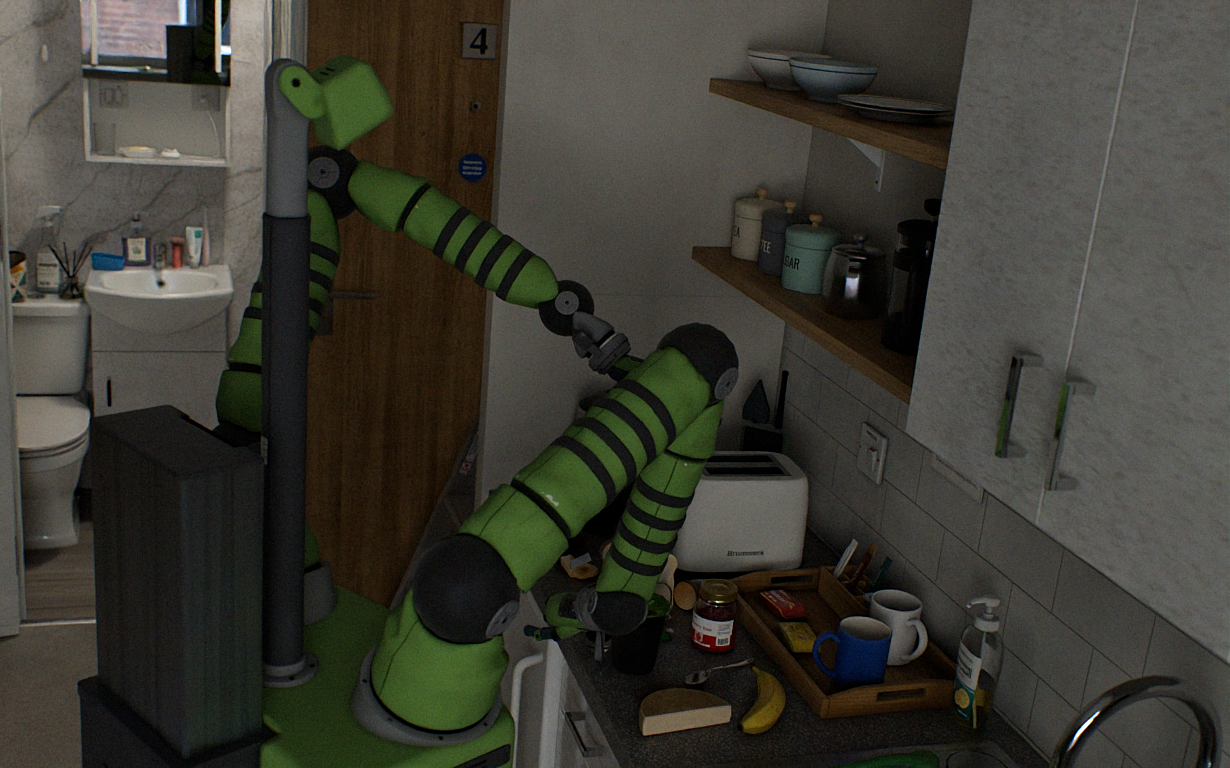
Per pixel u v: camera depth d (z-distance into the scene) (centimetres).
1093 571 184.6
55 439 413.0
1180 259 125.2
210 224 466.3
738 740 192.2
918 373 170.5
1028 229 147.9
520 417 269.4
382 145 356.4
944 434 164.7
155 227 461.4
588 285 264.8
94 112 444.0
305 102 146.6
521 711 249.1
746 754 189.0
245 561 148.0
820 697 199.4
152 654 150.8
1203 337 122.5
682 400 163.1
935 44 224.0
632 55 253.2
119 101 443.4
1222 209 120.1
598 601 183.5
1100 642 183.3
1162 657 171.6
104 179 452.0
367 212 188.6
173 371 448.4
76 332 447.3
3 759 325.3
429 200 188.0
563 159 255.6
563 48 249.1
